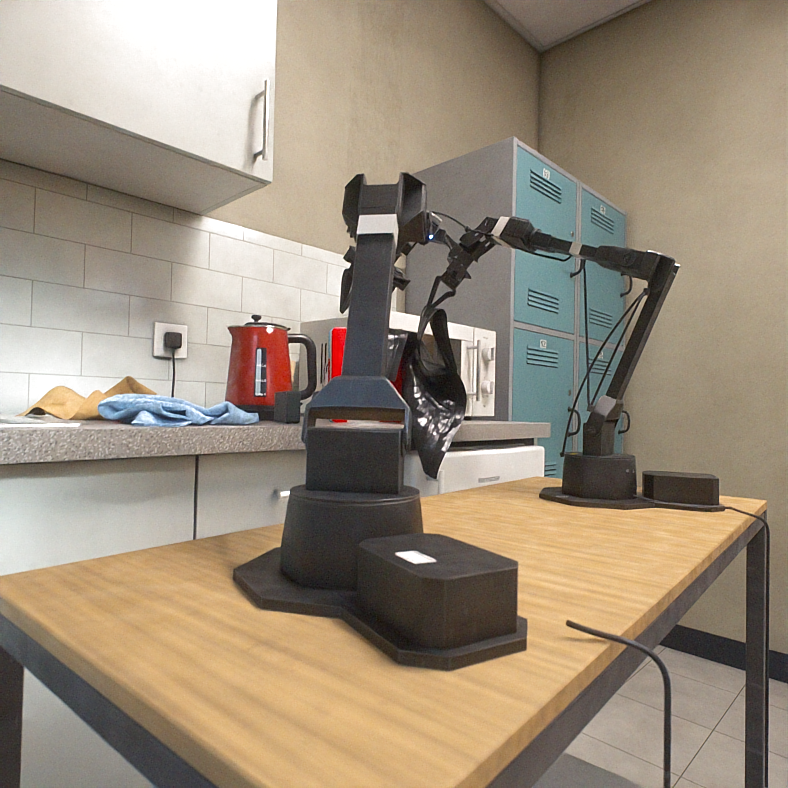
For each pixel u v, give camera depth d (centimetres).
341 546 46.5
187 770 27.6
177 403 87.7
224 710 29.4
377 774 24.6
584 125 256.8
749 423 208.0
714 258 217.8
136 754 30.9
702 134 222.1
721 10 218.8
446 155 221.8
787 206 201.9
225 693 31.1
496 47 246.9
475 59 235.6
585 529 76.0
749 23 212.0
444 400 119.0
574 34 260.0
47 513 71.2
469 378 157.1
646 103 237.7
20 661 43.0
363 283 58.4
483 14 239.7
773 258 204.3
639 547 66.7
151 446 76.7
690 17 226.6
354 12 186.3
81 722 74.1
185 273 143.8
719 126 218.0
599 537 71.4
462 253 116.8
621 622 42.9
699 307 221.0
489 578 36.9
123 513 77.9
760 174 208.0
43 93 92.5
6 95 91.2
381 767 25.0
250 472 92.3
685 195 225.8
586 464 97.8
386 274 58.5
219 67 115.2
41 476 70.7
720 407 214.8
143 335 136.2
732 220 213.9
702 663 211.3
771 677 200.5
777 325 202.9
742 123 212.6
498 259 176.6
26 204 118.6
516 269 175.4
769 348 204.4
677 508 93.1
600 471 96.7
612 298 228.1
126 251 133.3
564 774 106.8
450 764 25.4
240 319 155.3
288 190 167.4
